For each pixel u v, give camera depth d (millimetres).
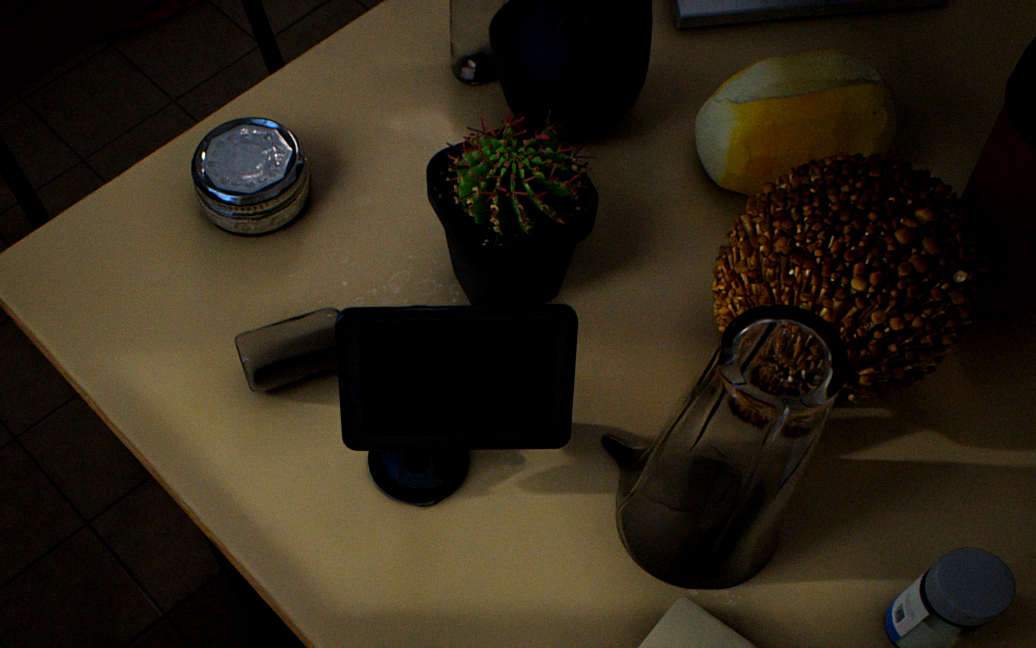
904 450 627
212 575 1446
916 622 548
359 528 627
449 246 668
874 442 631
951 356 651
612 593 602
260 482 643
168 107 1797
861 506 615
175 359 682
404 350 554
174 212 731
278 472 645
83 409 1565
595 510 623
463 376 561
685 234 699
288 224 718
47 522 1493
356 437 581
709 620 565
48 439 1548
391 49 781
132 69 1837
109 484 1512
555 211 597
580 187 592
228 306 696
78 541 1478
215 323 692
